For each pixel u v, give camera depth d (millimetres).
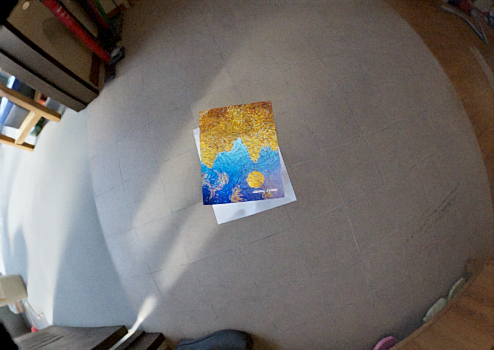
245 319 466
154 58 607
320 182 509
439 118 510
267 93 553
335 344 432
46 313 478
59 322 470
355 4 605
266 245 495
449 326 235
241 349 407
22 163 623
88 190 550
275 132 532
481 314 157
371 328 430
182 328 468
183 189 528
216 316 471
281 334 452
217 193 520
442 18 597
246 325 463
